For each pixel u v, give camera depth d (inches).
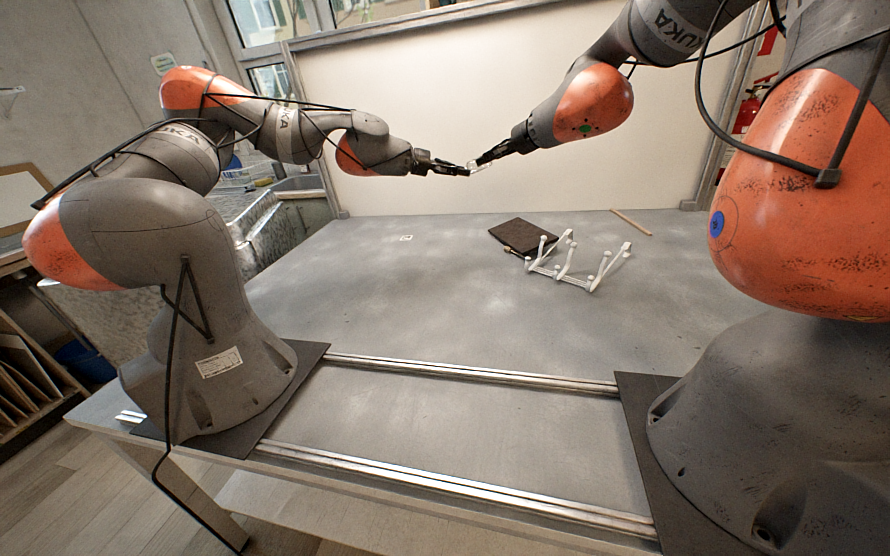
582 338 28.34
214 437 22.86
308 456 21.02
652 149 46.61
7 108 72.04
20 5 73.49
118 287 18.92
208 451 22.00
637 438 19.27
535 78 45.47
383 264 45.32
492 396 24.25
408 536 35.11
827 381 11.85
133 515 49.31
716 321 28.18
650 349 26.35
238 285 22.83
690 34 17.74
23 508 52.33
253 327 24.53
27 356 63.09
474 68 46.61
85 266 17.17
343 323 34.44
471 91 48.28
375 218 62.81
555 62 43.94
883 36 8.99
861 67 9.35
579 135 26.07
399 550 34.13
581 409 22.46
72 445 61.90
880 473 11.49
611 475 18.63
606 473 18.76
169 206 18.15
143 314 48.26
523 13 42.01
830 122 9.45
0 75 70.98
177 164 22.82
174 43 81.74
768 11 35.65
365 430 23.05
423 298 36.75
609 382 23.17
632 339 27.54
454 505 18.26
